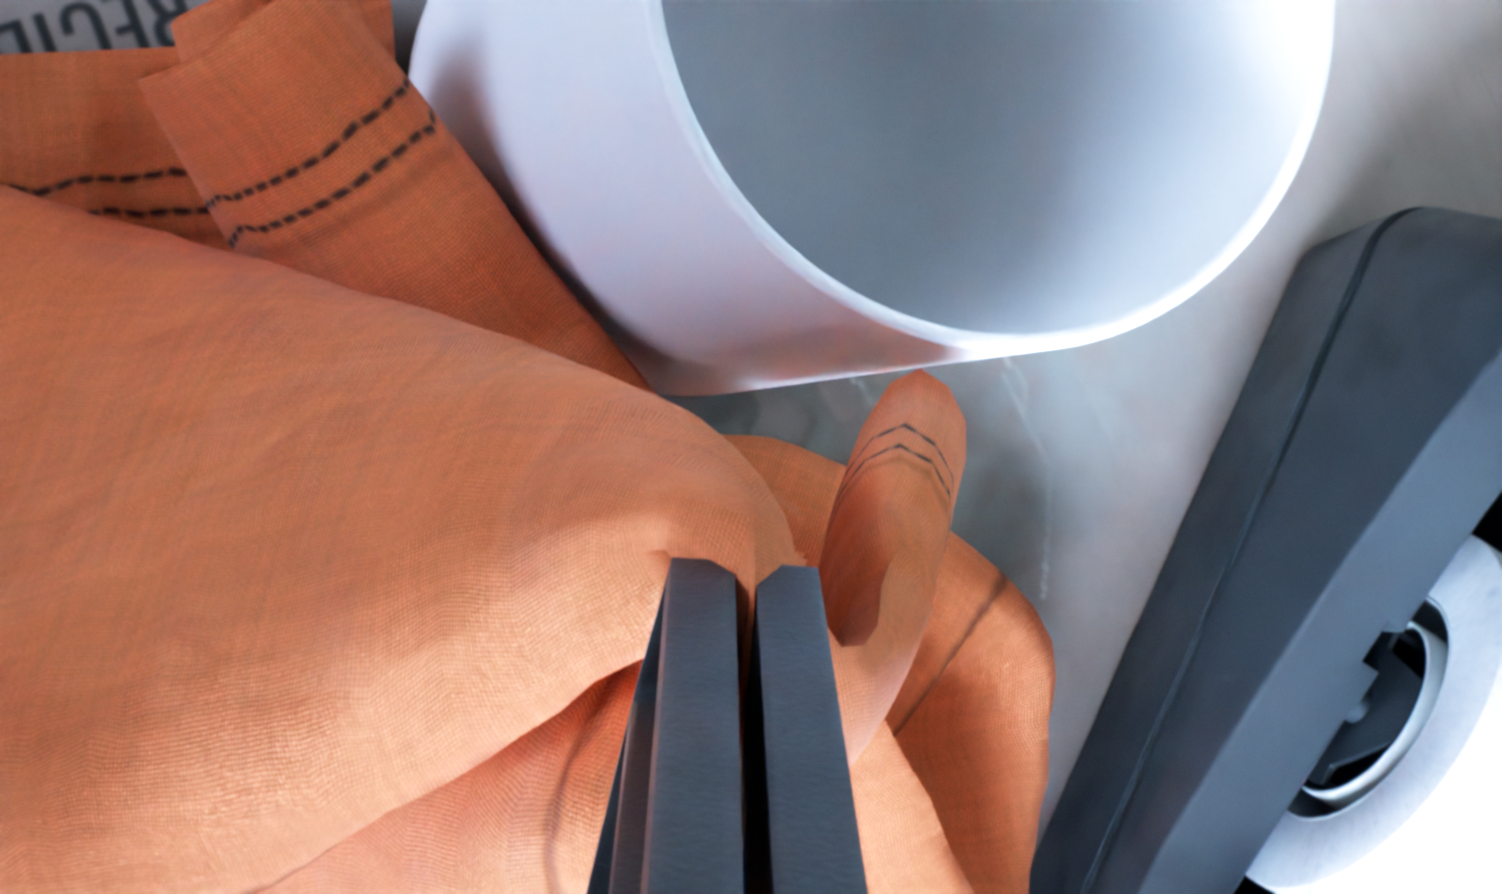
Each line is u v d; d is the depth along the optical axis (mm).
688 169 259
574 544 204
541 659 206
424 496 223
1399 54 412
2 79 333
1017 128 344
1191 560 385
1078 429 391
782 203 373
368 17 340
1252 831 357
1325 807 375
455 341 252
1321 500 362
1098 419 392
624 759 185
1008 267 327
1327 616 354
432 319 261
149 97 304
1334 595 353
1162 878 355
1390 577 354
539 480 212
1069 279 305
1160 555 396
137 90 339
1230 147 290
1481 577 355
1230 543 375
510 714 210
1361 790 356
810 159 374
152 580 245
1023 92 343
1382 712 358
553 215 301
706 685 164
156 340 276
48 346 285
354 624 221
